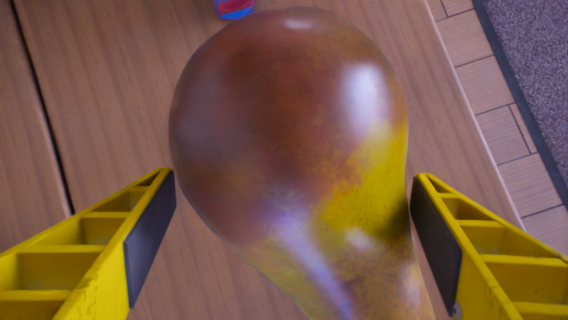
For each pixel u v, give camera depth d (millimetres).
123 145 246
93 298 91
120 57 255
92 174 243
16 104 247
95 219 115
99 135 247
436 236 119
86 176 242
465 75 1243
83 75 252
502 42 1261
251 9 263
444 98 264
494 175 257
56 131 246
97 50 255
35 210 237
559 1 1294
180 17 262
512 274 100
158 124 250
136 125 249
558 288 101
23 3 257
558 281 100
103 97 251
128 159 245
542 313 85
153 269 236
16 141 243
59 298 87
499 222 115
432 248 122
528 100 1234
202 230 241
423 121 260
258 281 238
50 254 101
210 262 238
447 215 117
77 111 248
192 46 260
